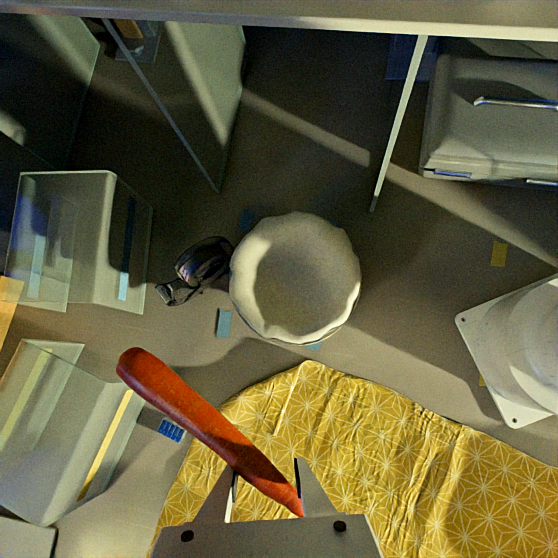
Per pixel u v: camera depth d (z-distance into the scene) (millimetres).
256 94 507
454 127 400
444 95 408
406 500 400
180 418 256
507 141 390
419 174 456
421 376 421
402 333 432
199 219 487
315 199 472
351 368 432
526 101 387
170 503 430
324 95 495
